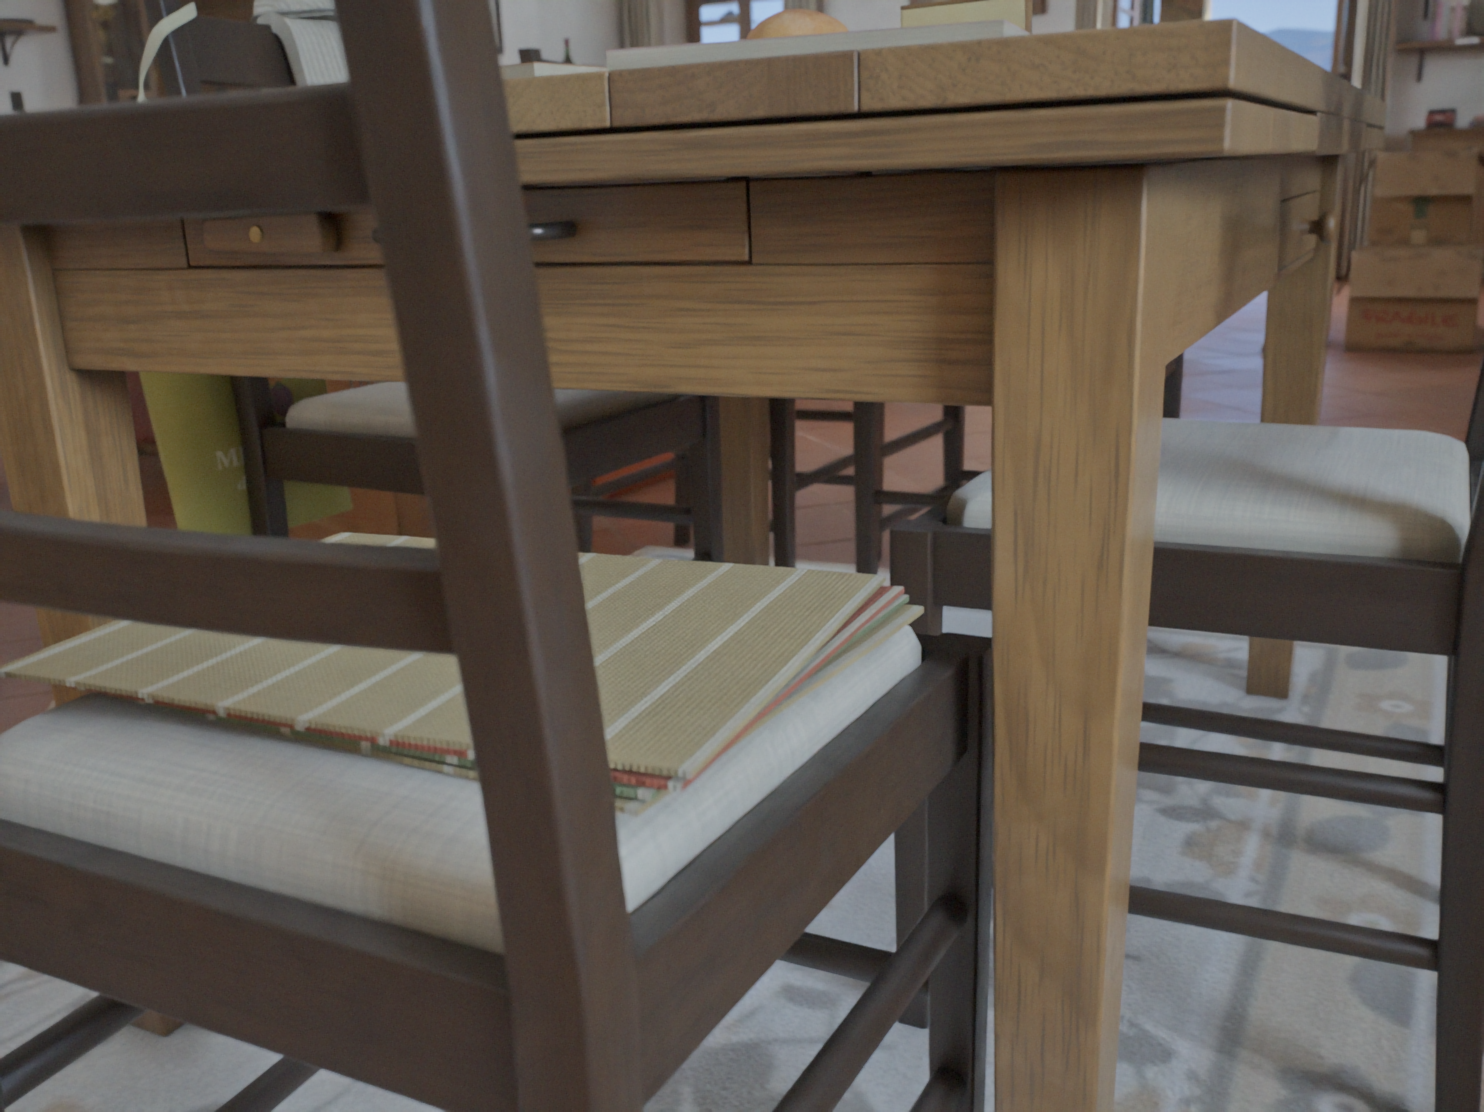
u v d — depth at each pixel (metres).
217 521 1.610
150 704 0.631
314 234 0.860
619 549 2.728
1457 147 7.103
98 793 0.586
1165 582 0.967
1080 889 0.737
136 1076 1.133
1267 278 1.244
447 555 0.395
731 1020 1.174
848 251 0.719
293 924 0.511
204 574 0.446
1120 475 0.664
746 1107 1.065
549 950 0.436
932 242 0.697
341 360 0.900
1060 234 0.647
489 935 0.492
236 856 0.548
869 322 0.724
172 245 0.943
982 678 0.769
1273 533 0.949
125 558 0.459
